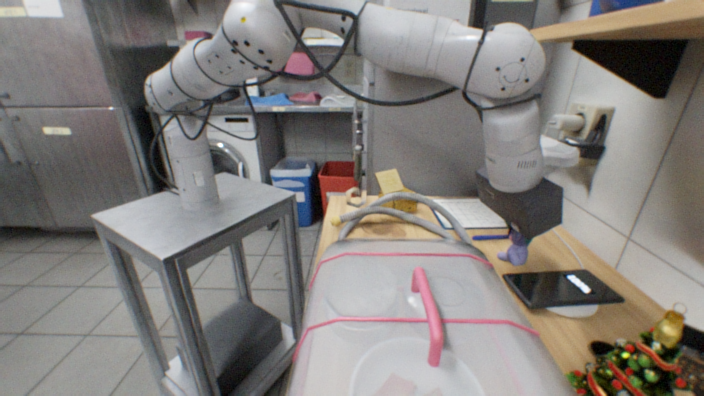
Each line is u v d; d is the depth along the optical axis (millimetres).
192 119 714
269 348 1024
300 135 2427
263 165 1897
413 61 354
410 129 796
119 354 1194
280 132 2371
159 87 599
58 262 1756
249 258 1788
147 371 1127
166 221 711
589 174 599
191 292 644
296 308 1007
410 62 356
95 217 731
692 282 413
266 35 350
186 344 666
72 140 1676
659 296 458
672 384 246
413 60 352
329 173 2303
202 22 2122
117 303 1451
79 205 1841
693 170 413
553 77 713
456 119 782
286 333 1106
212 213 749
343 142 2440
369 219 702
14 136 1620
